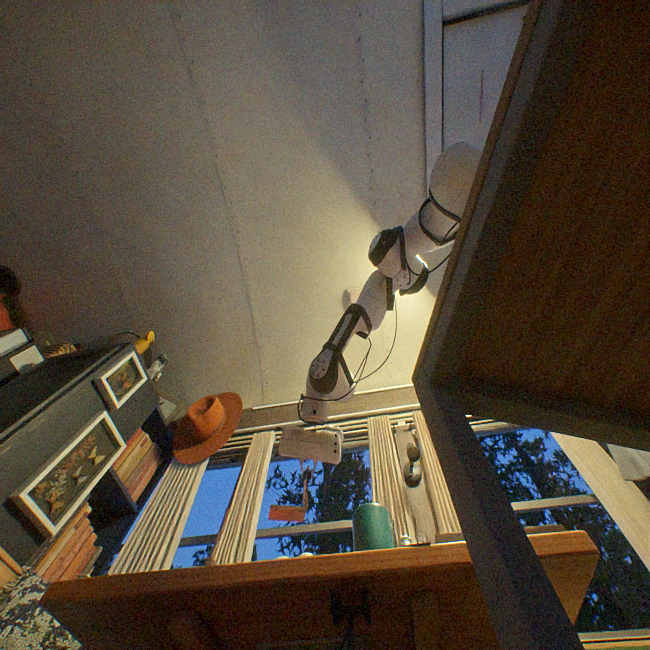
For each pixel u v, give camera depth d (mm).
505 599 137
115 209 1401
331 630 465
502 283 257
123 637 490
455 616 440
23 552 771
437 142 1233
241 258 1461
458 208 528
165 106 1225
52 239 1463
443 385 270
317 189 1344
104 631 482
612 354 283
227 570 437
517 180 200
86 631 484
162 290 1530
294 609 441
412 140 1261
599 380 296
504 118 208
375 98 1204
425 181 1318
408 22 1100
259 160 1305
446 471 210
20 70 1170
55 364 1135
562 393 303
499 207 207
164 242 1451
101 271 1512
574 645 121
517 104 193
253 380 1581
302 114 1232
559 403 293
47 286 1550
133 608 450
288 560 433
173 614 445
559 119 208
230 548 936
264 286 1498
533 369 292
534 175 222
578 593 408
